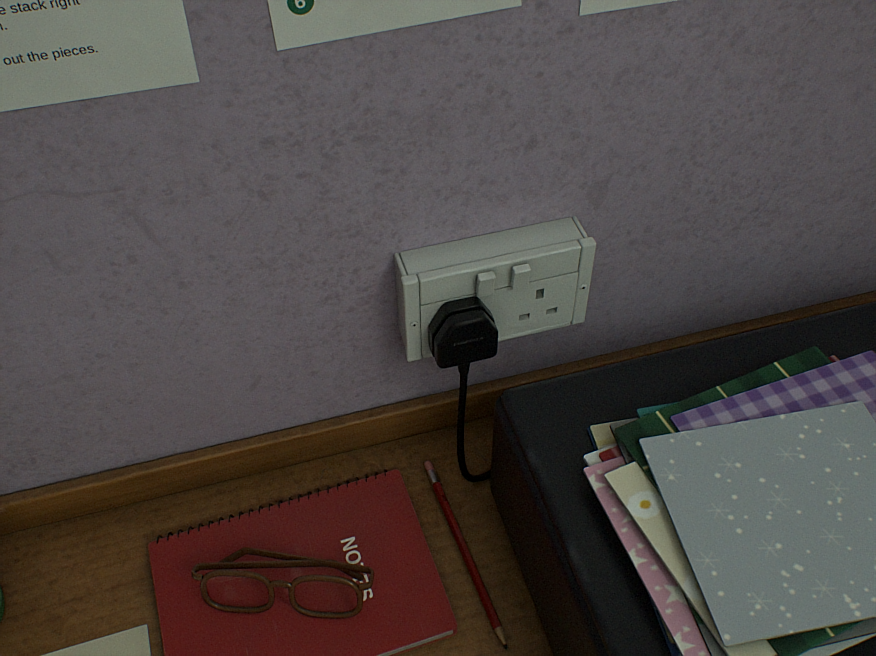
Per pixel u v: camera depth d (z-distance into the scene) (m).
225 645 0.684
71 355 0.658
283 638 0.687
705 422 0.609
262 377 0.732
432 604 0.703
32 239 0.579
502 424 0.677
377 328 0.728
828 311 0.863
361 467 0.800
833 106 0.692
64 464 0.740
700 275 0.794
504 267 0.665
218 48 0.522
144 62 0.515
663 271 0.776
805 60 0.652
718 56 0.627
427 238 0.673
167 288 0.639
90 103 0.525
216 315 0.670
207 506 0.777
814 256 0.820
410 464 0.802
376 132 0.594
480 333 0.673
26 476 0.738
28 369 0.657
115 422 0.722
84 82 0.514
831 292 0.868
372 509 0.759
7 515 0.743
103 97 0.524
